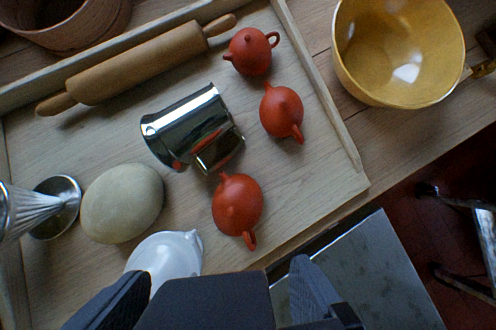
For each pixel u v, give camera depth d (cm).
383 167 34.5
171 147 23.5
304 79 35.8
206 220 30.1
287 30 36.3
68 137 32.4
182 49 31.9
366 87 37.5
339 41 37.1
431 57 33.5
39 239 28.0
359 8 35.9
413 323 32.4
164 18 33.2
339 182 31.9
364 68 38.4
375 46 39.5
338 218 32.5
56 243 28.9
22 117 33.0
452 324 96.7
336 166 32.4
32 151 31.8
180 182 31.3
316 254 34.3
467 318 97.4
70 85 28.7
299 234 31.8
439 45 32.3
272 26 38.2
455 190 111.2
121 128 33.0
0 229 24.9
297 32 34.2
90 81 29.1
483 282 101.1
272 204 30.9
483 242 79.0
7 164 31.0
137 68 30.6
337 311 6.9
